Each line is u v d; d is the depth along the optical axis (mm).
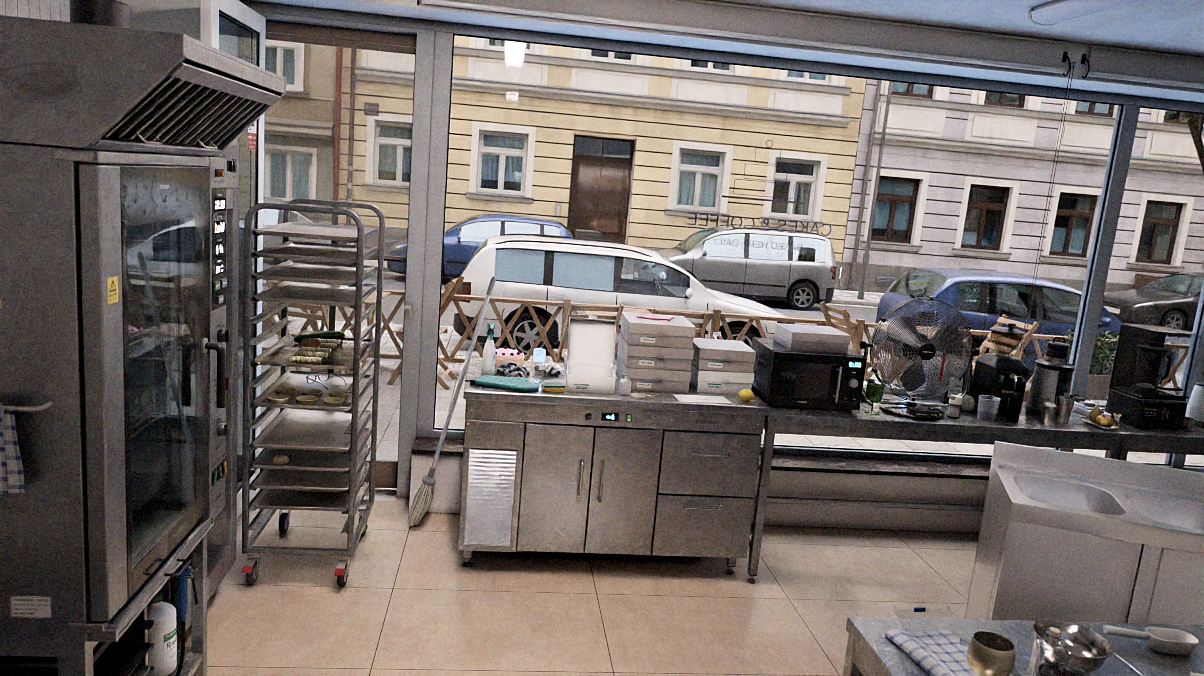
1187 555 2851
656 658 3363
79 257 1876
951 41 4288
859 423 3977
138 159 2031
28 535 1964
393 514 4527
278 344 3880
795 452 4980
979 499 4940
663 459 3918
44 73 1784
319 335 4014
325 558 3963
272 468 3599
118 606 2069
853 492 4844
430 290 4571
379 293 4083
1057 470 3377
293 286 3903
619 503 3936
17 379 1896
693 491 3964
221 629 3303
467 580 3869
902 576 4306
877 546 4658
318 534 4209
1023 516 2976
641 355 3987
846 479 4824
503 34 4363
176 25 3905
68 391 1913
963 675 1832
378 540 4200
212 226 2562
